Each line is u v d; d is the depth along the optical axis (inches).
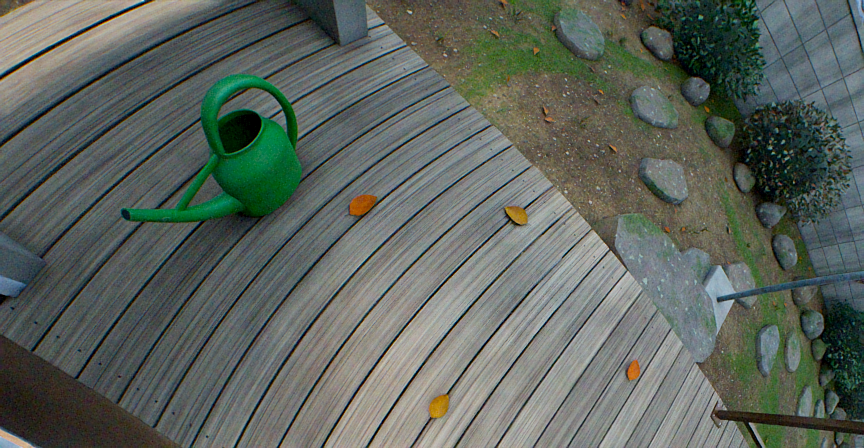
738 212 78.18
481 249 28.85
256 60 9.83
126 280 8.99
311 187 16.82
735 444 62.72
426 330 27.25
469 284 28.94
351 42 13.64
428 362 27.94
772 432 102.92
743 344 84.76
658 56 50.39
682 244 65.17
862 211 82.75
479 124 24.56
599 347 39.86
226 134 9.23
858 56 41.19
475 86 31.72
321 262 19.51
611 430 42.87
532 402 35.51
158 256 10.18
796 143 61.18
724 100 70.18
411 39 23.32
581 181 47.63
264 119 9.89
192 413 14.17
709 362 75.69
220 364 15.34
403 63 17.30
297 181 15.57
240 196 11.82
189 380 13.68
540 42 34.71
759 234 86.51
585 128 45.40
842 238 98.32
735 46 46.35
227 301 14.75
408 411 27.46
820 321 109.36
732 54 46.45
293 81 12.28
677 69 56.11
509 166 28.16
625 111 49.63
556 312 35.52
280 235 16.39
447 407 29.44
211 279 13.42
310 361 20.82
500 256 30.26
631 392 44.34
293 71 11.92
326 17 10.72
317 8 9.98
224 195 10.98
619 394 42.87
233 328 15.59
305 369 20.64
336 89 14.77
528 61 34.92
